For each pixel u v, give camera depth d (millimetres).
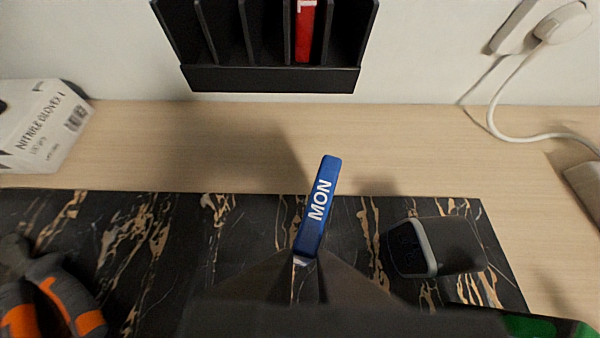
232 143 322
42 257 220
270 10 223
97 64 312
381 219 259
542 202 272
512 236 251
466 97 350
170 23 139
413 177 291
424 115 348
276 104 362
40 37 278
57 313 213
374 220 258
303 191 282
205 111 355
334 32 201
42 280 209
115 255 240
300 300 218
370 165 301
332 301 52
